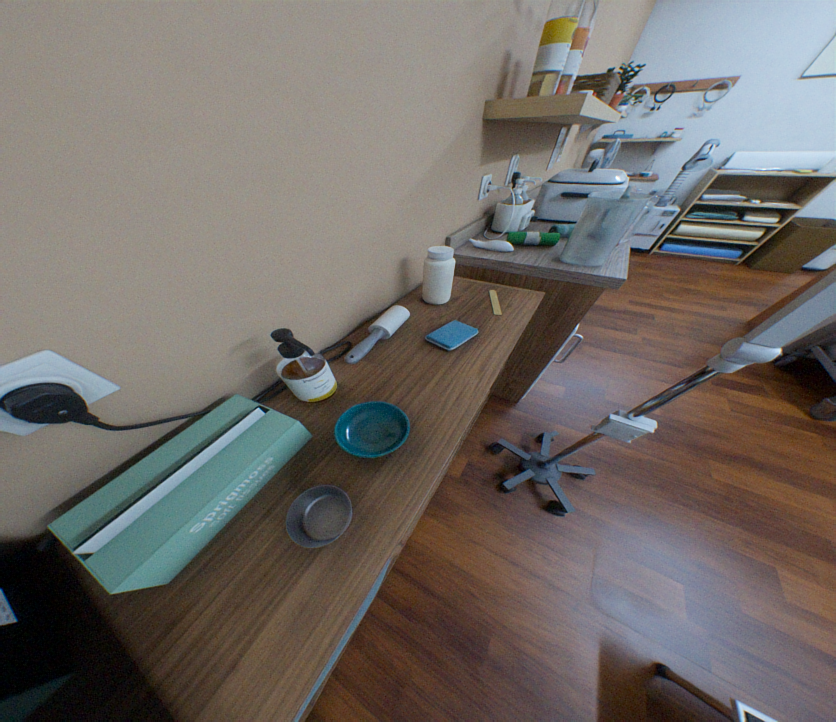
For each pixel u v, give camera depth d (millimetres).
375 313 672
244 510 317
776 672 644
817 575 780
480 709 613
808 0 1693
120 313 263
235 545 290
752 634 693
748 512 911
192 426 340
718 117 2172
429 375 488
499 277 825
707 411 1238
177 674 221
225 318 354
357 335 592
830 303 307
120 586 221
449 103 531
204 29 223
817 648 672
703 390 1337
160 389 327
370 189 462
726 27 1879
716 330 1728
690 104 2186
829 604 732
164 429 355
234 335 376
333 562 276
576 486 991
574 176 972
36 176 190
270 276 380
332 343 579
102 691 186
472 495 976
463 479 1021
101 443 301
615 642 688
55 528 253
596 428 632
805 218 2359
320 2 280
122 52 195
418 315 652
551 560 822
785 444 1101
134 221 241
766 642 681
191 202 268
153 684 217
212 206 284
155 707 196
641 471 1029
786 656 663
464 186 755
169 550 250
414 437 389
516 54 656
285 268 394
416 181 559
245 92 263
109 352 269
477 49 525
